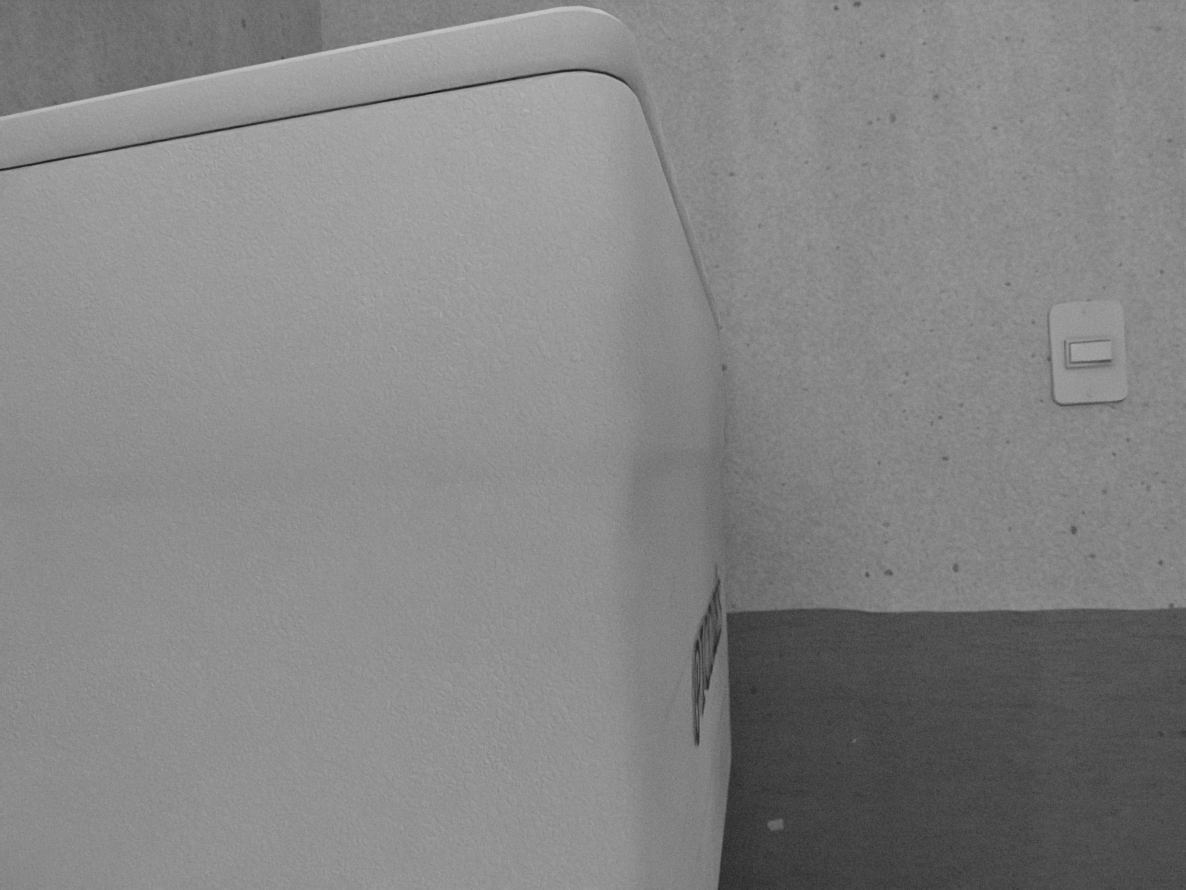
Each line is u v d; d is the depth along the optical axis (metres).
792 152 0.922
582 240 0.238
